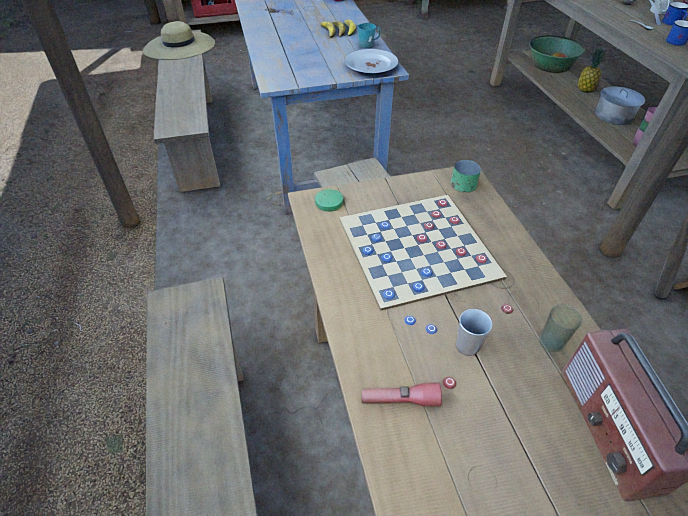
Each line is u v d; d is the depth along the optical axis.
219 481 1.206
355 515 1.551
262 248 2.388
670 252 2.030
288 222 2.520
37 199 2.664
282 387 1.864
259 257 2.346
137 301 2.165
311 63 2.164
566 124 3.171
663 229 2.471
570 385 1.040
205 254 2.361
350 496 1.590
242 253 2.365
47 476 1.642
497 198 1.506
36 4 1.707
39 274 2.280
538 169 2.830
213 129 3.146
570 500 0.898
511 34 3.267
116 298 2.178
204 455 1.251
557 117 3.232
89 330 2.057
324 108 3.326
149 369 1.426
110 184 2.291
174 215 2.561
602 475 0.928
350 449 1.697
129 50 3.998
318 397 1.835
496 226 1.417
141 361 1.951
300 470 1.648
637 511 0.884
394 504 0.894
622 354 0.925
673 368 1.915
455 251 1.330
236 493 1.186
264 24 2.480
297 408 1.804
